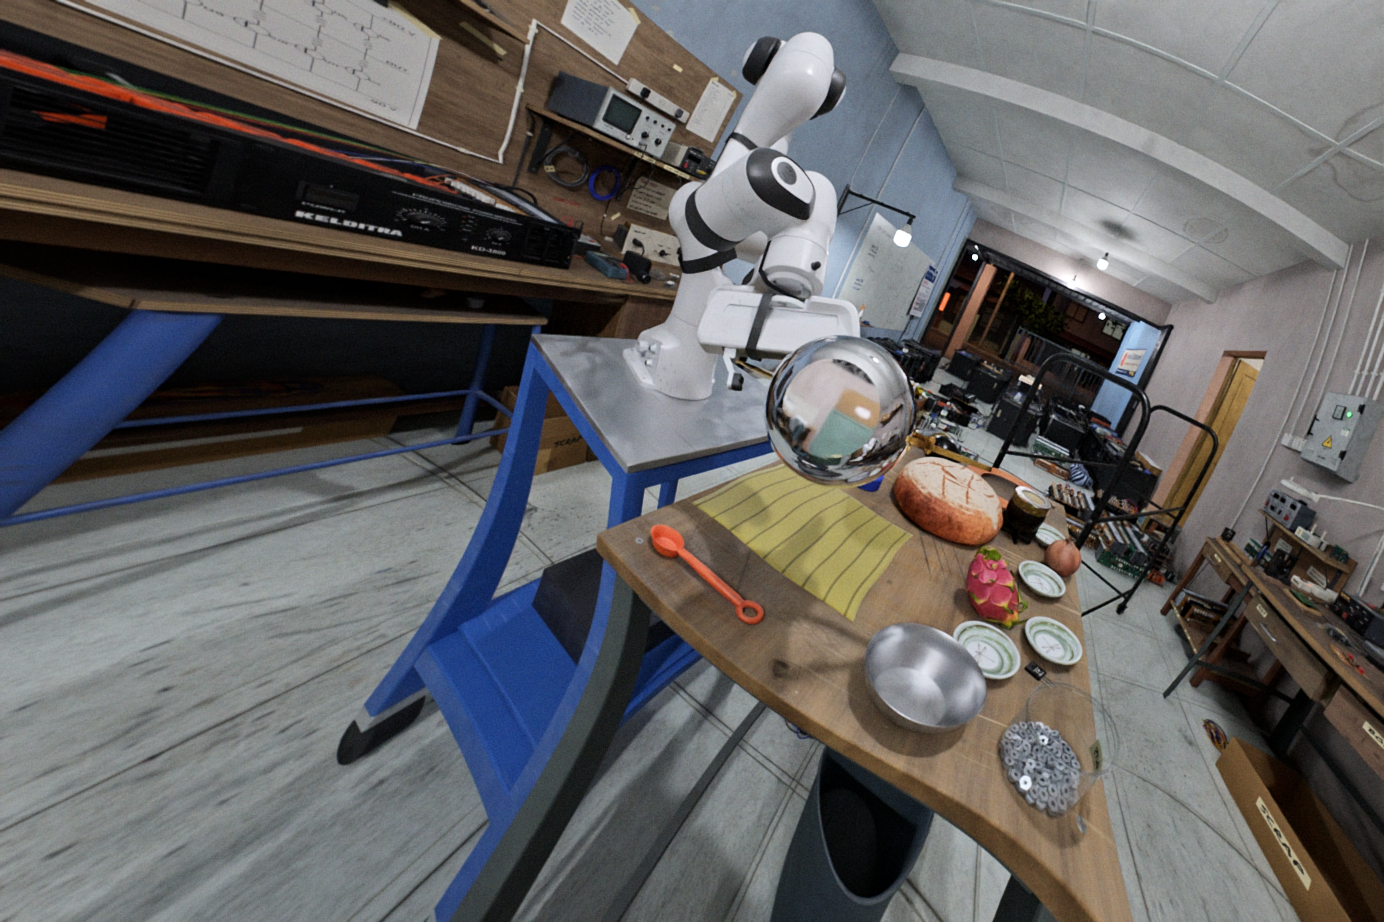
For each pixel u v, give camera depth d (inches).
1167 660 67.95
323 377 37.31
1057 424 212.84
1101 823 10.40
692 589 13.22
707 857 22.42
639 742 25.06
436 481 35.79
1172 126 96.08
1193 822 37.03
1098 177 150.19
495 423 41.40
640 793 23.35
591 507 42.58
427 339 42.23
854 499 27.06
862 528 24.19
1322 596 48.72
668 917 20.97
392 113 35.34
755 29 66.43
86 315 33.54
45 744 23.40
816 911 18.63
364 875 20.75
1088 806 10.70
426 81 35.82
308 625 26.64
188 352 24.24
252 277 26.08
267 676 24.95
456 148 37.81
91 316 33.61
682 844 22.47
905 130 149.51
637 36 46.76
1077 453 248.16
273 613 27.02
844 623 16.02
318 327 37.85
